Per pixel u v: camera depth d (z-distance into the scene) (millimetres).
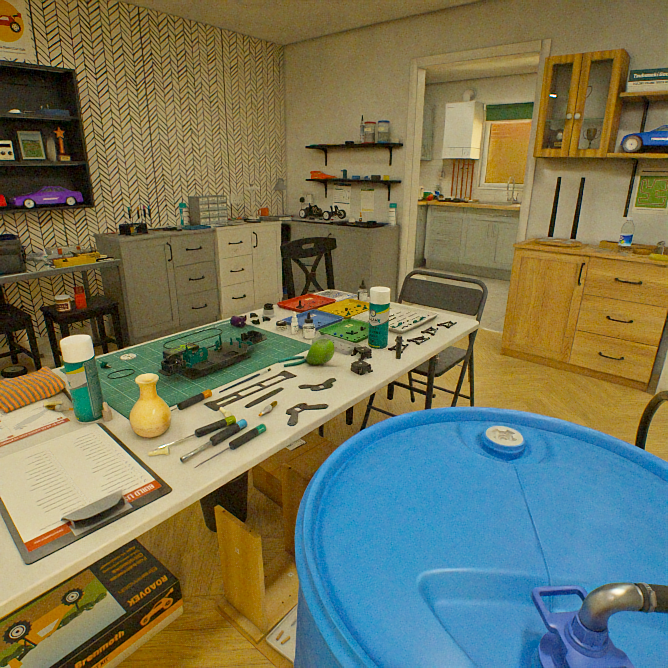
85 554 625
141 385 876
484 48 3130
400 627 360
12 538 647
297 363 1259
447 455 575
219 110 3918
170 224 3814
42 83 2837
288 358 1289
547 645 331
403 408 2527
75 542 645
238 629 1273
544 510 477
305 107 4299
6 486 752
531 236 3285
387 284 4028
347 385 1147
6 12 2607
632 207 2828
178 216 3855
